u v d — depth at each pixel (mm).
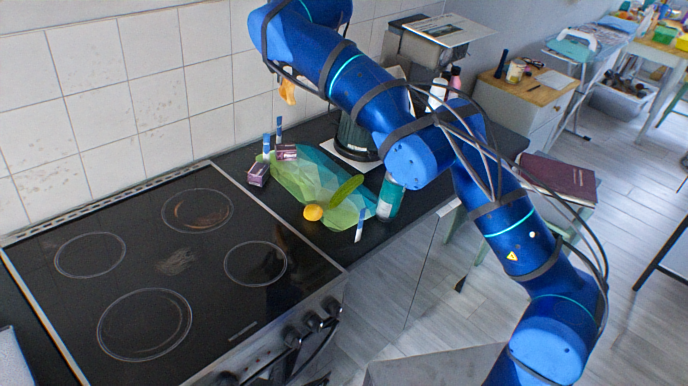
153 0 1147
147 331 1007
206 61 1333
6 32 967
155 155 1373
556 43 2784
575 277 852
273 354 1128
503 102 2562
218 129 1492
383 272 1500
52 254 1138
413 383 1144
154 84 1255
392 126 817
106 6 1078
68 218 1225
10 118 1048
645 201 3226
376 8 1733
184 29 1235
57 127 1131
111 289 1079
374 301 1577
